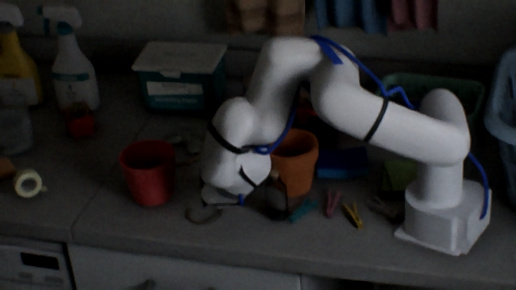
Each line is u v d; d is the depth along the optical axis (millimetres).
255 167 1909
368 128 1739
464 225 1903
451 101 1837
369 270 1935
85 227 2096
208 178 1901
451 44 2359
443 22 2336
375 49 2421
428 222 1932
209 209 2114
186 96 2386
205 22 2513
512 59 2099
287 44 1802
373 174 2169
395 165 2164
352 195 2115
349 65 1788
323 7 2307
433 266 1913
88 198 2178
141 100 2493
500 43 2323
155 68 2361
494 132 1885
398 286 2524
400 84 2432
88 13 2594
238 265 2040
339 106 1725
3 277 2268
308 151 2140
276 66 1799
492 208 2041
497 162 2168
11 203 2184
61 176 2253
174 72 2344
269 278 2035
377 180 2151
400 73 2330
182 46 2431
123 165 2093
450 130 1756
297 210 2070
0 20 2404
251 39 2501
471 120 2178
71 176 2250
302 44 1805
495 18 2295
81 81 2423
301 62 1800
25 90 2473
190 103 2394
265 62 1809
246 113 1839
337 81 1734
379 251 1962
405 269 1914
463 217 1901
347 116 1731
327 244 1992
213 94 2377
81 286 2197
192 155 2281
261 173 1920
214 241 2027
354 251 1968
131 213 2123
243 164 1902
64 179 2243
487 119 1912
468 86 2281
